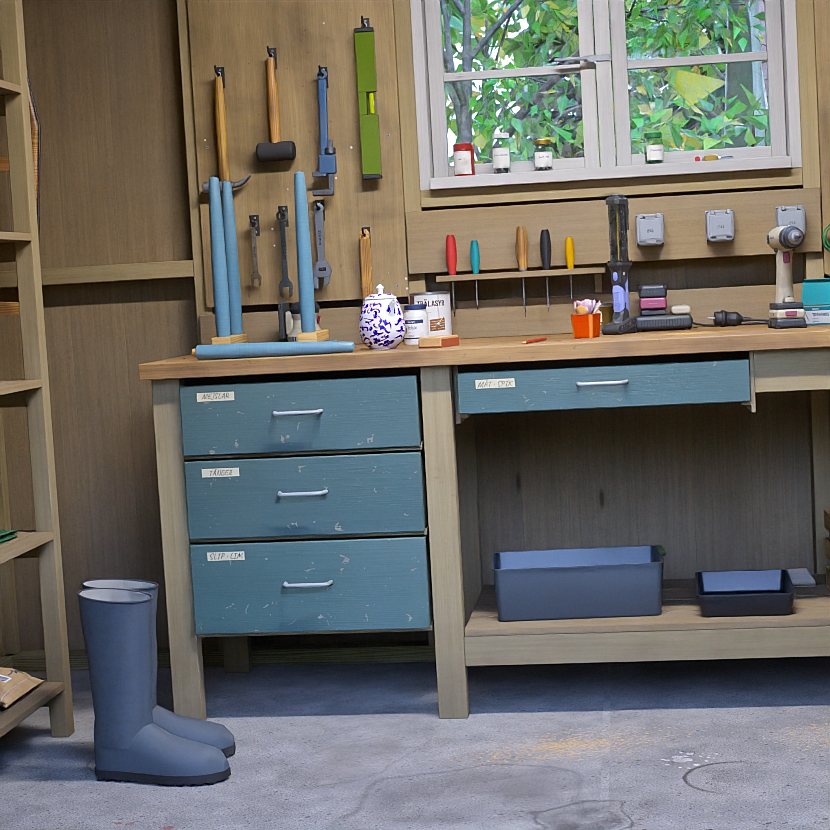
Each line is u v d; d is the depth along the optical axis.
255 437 3.858
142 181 4.531
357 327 4.401
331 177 4.338
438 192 4.364
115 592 3.577
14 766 3.673
